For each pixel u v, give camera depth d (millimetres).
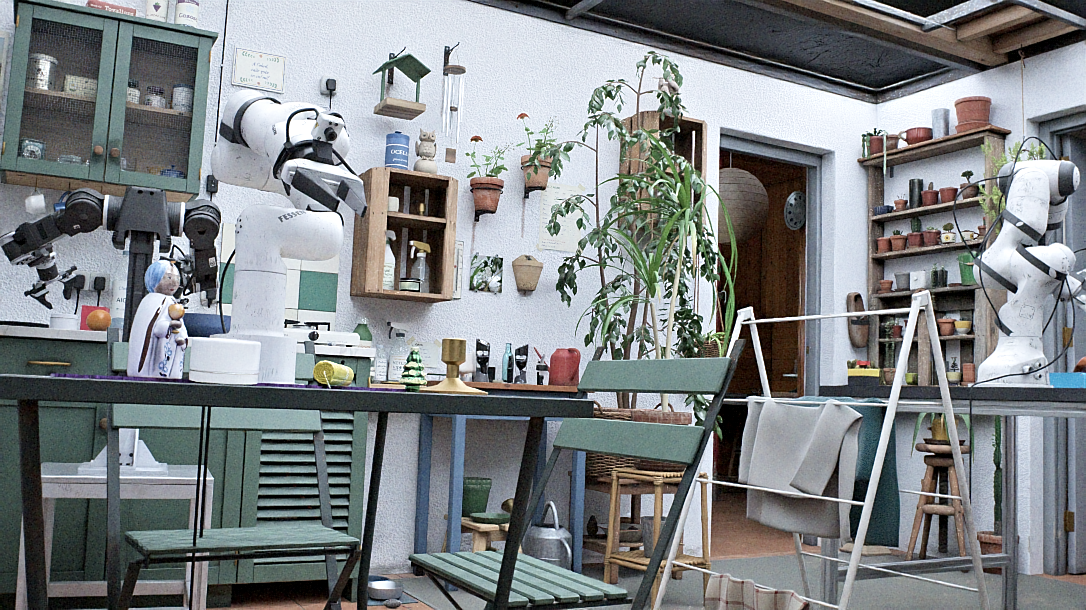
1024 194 2638
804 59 4811
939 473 4450
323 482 1952
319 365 1045
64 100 3158
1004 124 4547
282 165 1377
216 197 3544
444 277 3710
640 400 4382
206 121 3546
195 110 3288
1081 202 4461
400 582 3584
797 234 8525
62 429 2830
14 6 3092
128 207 2578
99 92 3142
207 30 3313
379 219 3615
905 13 3949
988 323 4385
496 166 3984
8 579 2725
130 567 1552
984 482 4481
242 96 1569
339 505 3211
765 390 2427
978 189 4649
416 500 3794
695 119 4361
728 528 5538
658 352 3450
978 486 4508
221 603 3063
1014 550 3382
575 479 3747
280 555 1680
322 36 3783
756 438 2176
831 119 5093
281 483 3122
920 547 4770
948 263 4769
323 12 3792
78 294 3246
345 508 3234
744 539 5108
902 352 1903
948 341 4732
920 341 4731
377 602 3227
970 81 4736
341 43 3819
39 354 2808
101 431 2875
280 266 1480
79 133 3324
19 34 3036
